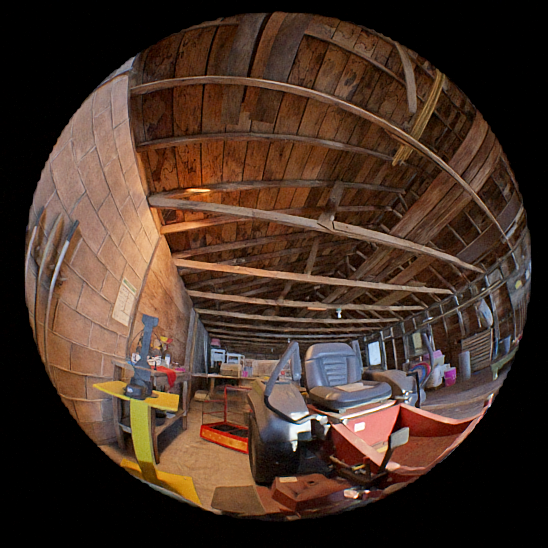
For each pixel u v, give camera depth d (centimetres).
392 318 602.5
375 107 164.4
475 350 256.2
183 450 110.1
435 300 456.5
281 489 46.3
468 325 333.9
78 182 59.4
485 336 243.6
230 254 349.8
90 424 44.5
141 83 74.5
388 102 157.0
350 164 247.8
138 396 57.5
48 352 33.4
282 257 434.6
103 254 100.9
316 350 149.1
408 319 568.2
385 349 661.7
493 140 60.6
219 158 180.2
